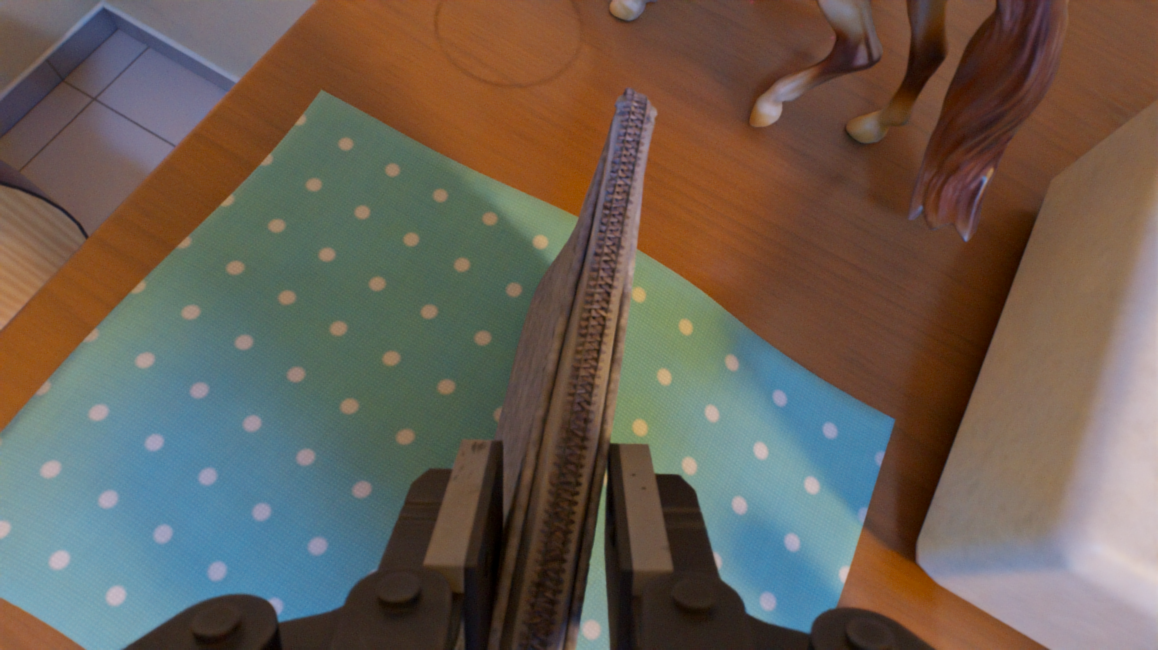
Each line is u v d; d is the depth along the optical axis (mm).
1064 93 321
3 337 236
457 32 296
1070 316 217
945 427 261
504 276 261
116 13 1097
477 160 277
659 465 245
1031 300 246
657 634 82
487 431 242
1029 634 222
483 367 250
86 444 227
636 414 250
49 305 241
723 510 242
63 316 240
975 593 217
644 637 82
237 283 250
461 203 269
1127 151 239
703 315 264
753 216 282
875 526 247
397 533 107
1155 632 176
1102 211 233
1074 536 171
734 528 241
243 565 221
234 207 259
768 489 246
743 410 254
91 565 216
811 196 288
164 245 252
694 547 106
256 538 224
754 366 260
